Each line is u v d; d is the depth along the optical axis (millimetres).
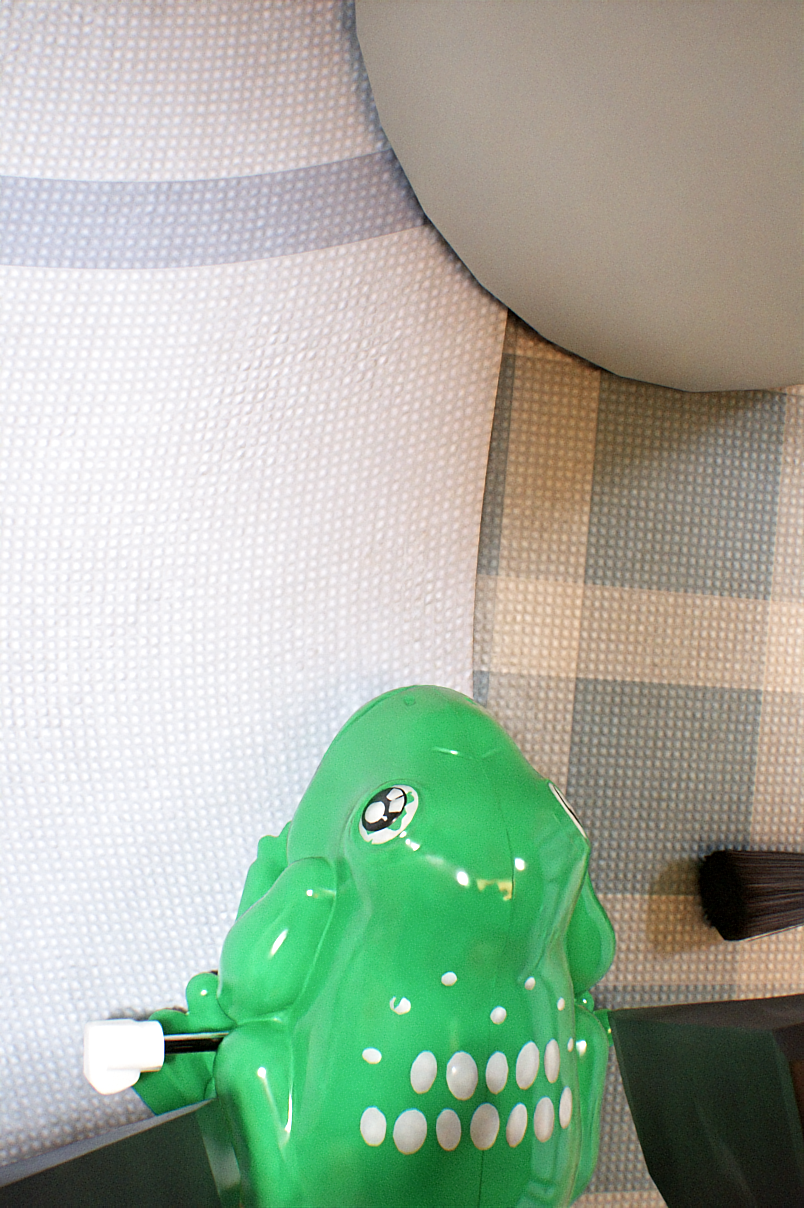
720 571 269
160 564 238
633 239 211
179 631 239
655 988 267
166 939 240
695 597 268
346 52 245
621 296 226
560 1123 222
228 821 242
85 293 233
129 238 235
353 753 226
